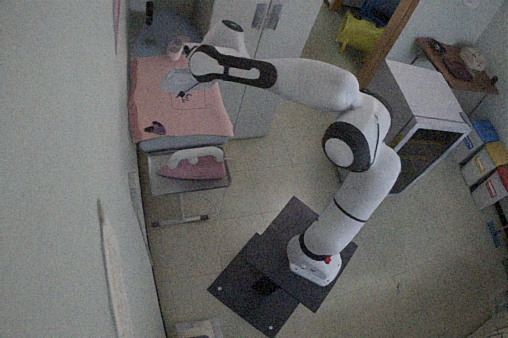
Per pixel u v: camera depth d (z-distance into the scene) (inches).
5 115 3.96
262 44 59.59
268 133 91.02
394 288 75.64
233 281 68.76
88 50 12.25
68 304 5.97
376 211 85.99
